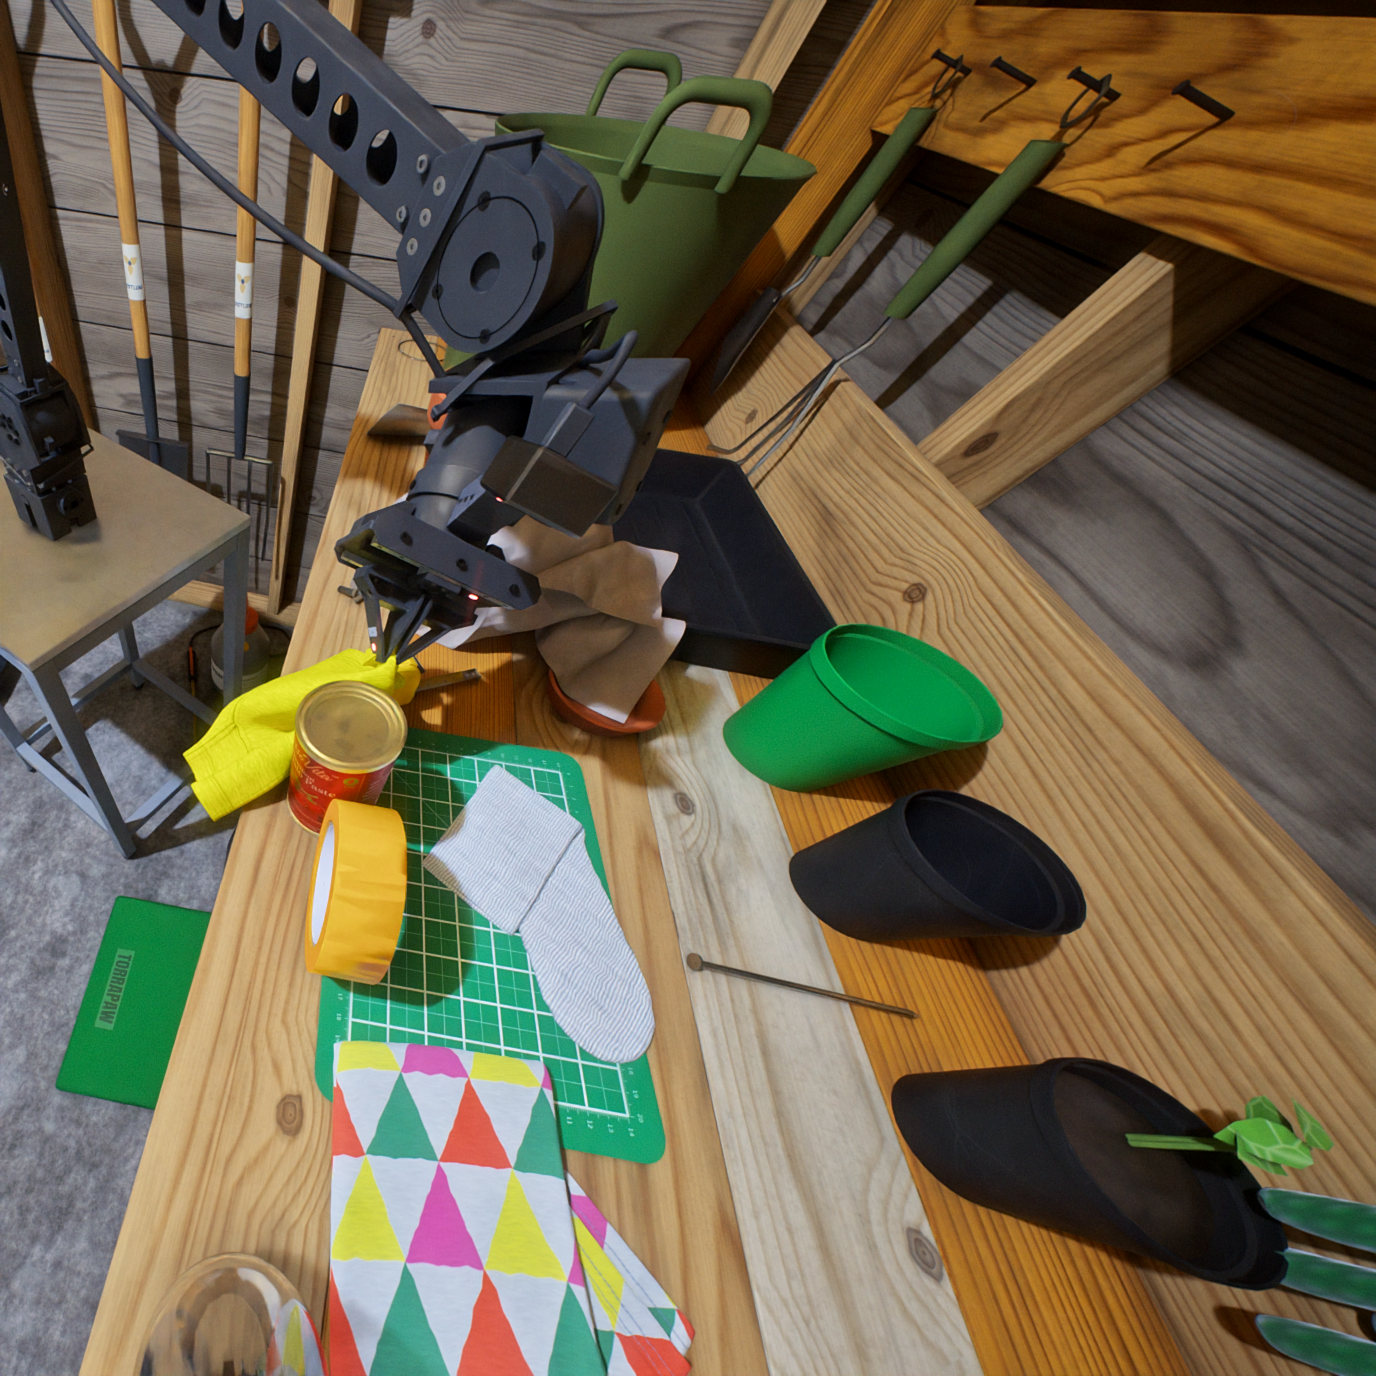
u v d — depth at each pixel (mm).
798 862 395
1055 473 471
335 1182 274
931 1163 296
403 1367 239
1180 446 403
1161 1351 264
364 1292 251
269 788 389
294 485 1321
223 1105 296
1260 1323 227
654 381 226
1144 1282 279
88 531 741
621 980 342
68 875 1219
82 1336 816
